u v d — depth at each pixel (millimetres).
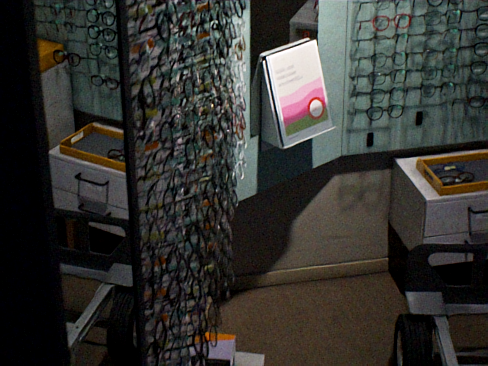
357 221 3777
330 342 3513
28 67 927
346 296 3751
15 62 928
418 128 3588
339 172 3674
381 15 3379
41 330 1062
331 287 3807
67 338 1095
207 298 3681
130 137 1323
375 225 3796
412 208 3528
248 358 2716
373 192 3732
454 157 3586
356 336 3536
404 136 3594
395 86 3502
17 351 1083
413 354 3124
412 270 3248
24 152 969
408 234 3594
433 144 3626
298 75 3236
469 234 3472
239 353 2737
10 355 1088
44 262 1022
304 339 3535
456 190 3401
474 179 3481
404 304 3690
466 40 3464
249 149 3283
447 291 3269
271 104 3198
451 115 3584
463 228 3457
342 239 3803
